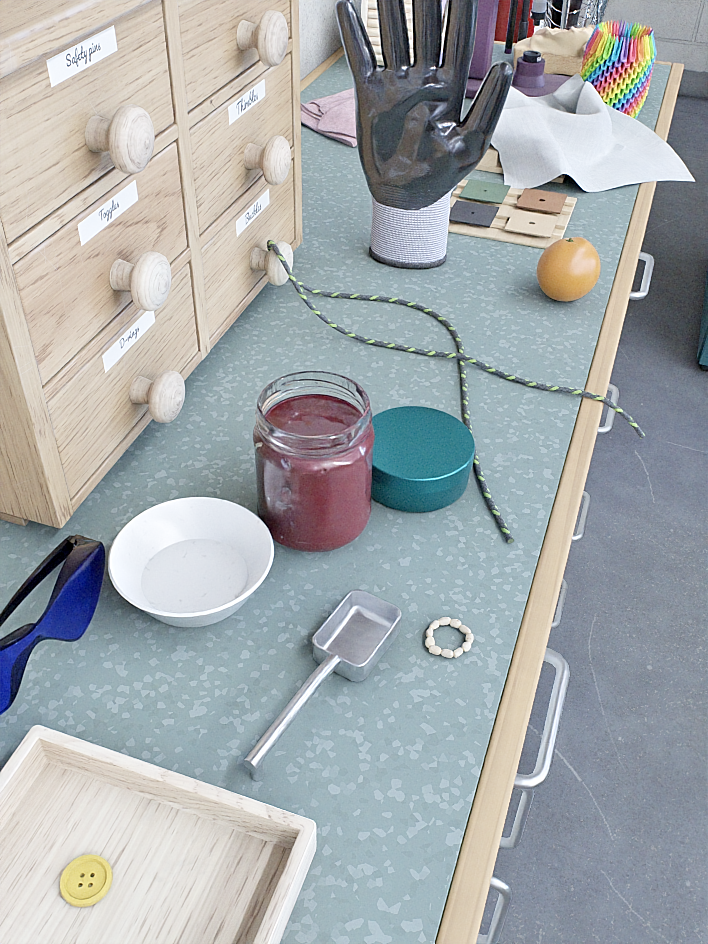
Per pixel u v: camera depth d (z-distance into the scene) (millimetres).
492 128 707
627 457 2007
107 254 510
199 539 536
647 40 967
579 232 850
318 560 532
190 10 533
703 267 2658
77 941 367
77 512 558
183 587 508
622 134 1018
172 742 440
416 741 443
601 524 1847
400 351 696
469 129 708
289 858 376
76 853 394
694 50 3619
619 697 1536
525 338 713
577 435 623
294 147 733
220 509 533
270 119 676
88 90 458
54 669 471
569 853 1331
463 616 502
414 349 692
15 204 425
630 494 1916
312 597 511
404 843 405
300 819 389
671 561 1774
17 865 390
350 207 880
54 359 485
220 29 572
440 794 422
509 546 543
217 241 640
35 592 510
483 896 388
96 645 483
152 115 520
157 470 588
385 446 564
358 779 427
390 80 704
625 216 877
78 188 469
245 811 393
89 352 515
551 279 729
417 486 545
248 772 429
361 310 740
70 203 465
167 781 401
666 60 3674
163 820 406
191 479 583
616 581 1732
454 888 390
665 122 1063
